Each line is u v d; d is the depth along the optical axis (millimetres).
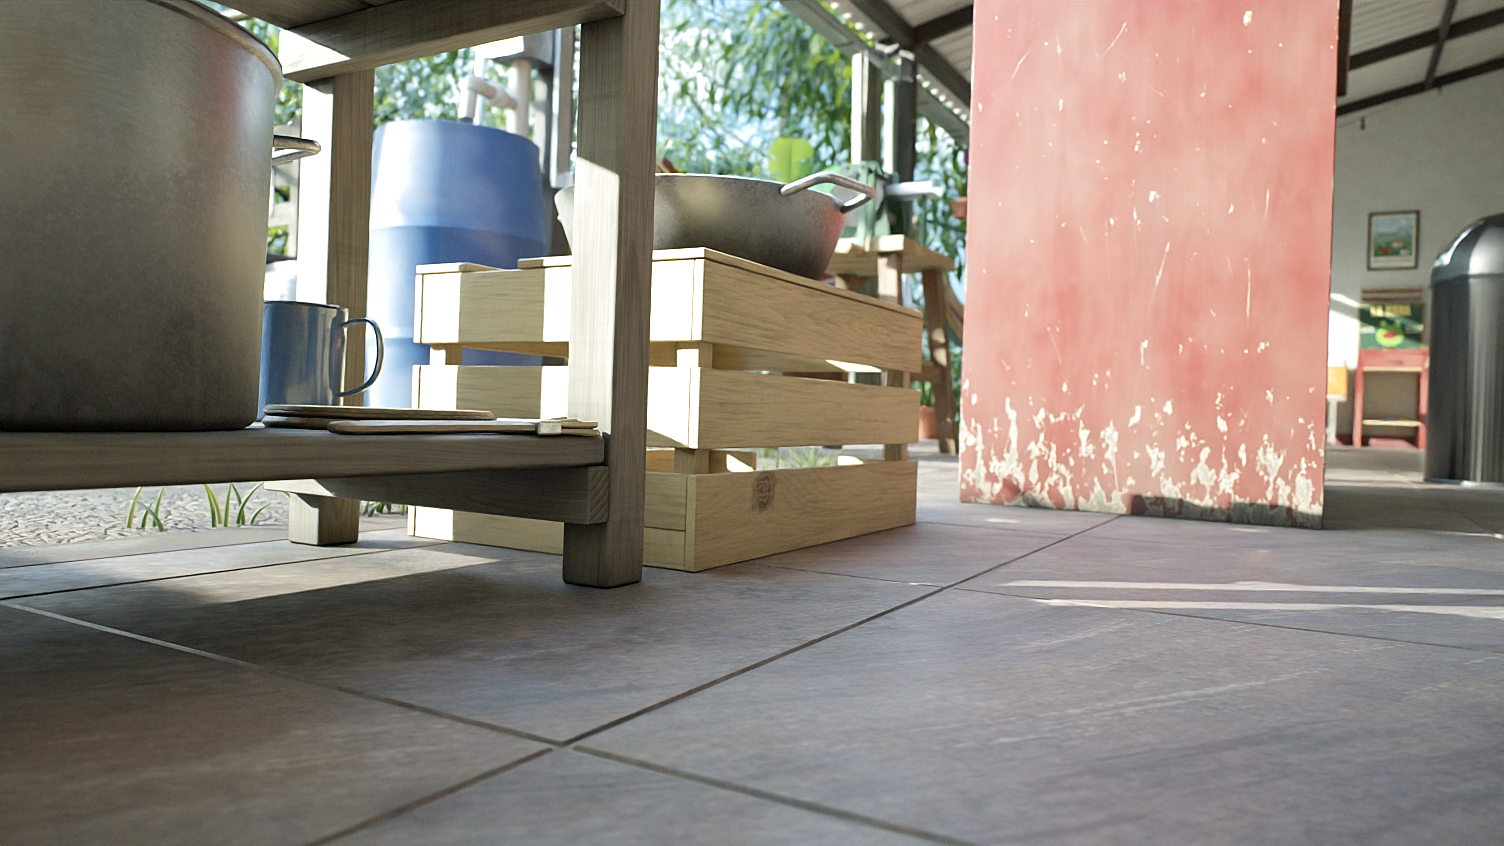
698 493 804
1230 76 1385
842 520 1045
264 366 758
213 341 516
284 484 856
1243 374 1372
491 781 345
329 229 871
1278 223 1353
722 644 560
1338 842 316
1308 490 1330
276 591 668
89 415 457
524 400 894
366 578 728
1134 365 1442
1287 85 1350
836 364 1279
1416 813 342
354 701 431
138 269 472
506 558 845
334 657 503
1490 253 2599
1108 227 1463
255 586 683
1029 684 495
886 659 537
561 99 3623
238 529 968
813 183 946
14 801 313
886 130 6924
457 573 763
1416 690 507
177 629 550
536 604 655
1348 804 348
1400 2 7532
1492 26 7974
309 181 883
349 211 887
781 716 430
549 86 3640
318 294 875
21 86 432
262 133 556
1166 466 1419
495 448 616
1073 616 674
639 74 728
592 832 306
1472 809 347
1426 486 2533
